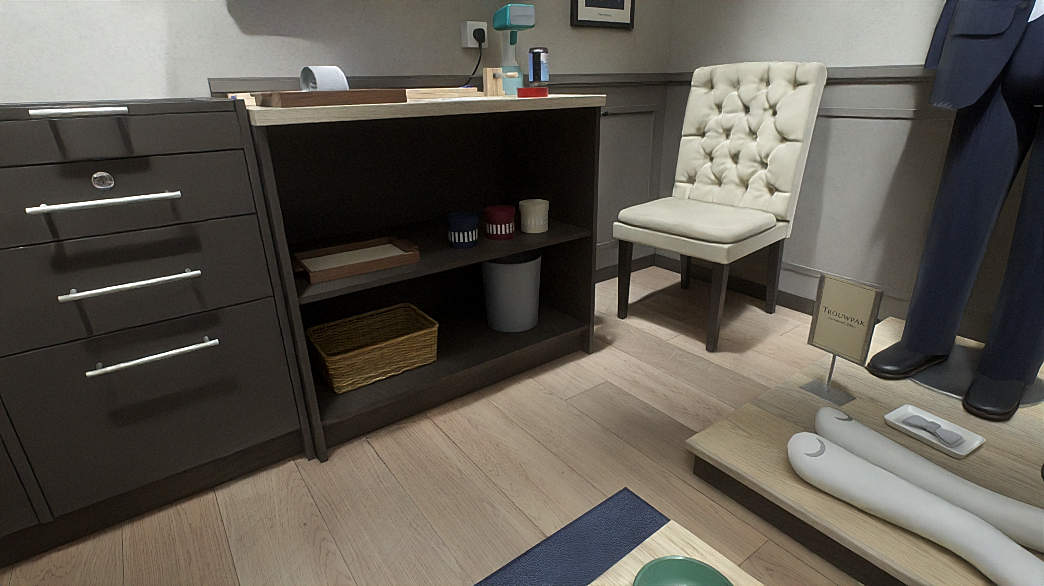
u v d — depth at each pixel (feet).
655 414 5.241
